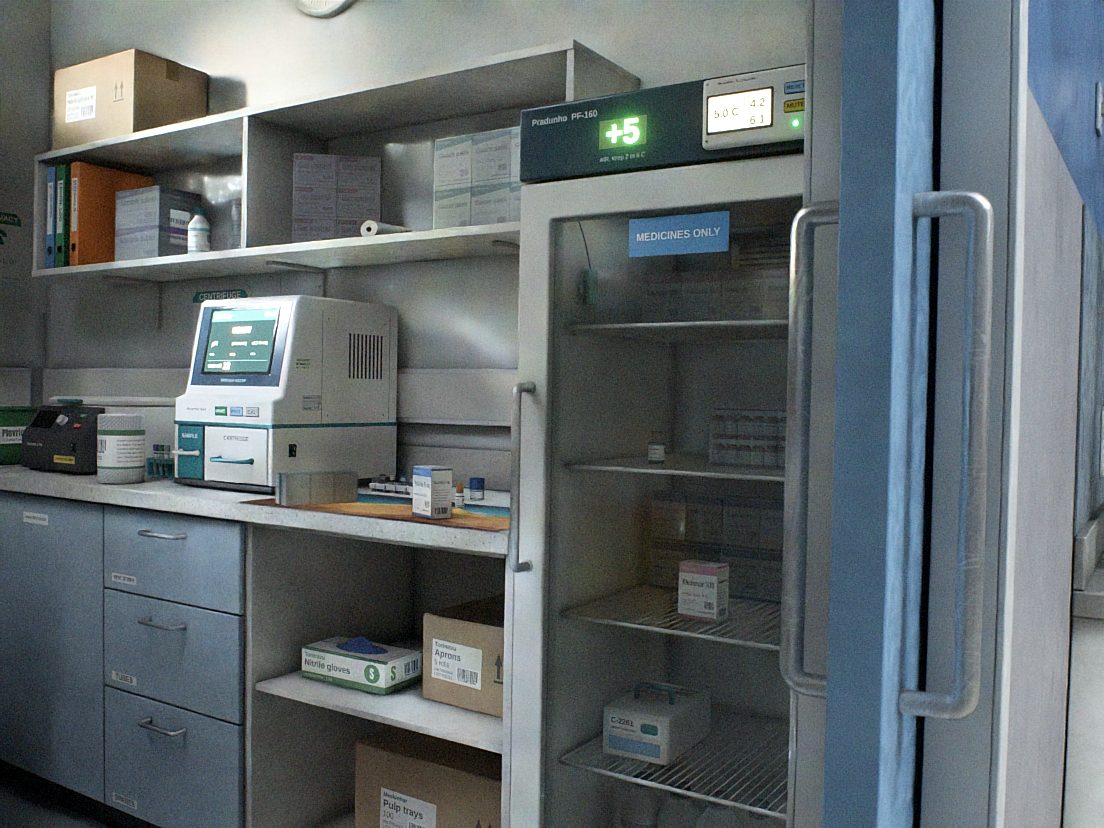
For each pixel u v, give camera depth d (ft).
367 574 7.988
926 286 2.450
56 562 8.206
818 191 2.628
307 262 8.654
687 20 7.126
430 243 7.437
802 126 4.534
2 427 9.524
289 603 7.293
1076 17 3.754
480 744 5.960
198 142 9.198
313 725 7.528
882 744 2.219
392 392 8.377
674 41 7.184
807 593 2.657
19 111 11.254
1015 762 2.821
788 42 6.724
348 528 6.291
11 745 8.644
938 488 2.472
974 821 2.432
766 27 6.806
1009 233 2.376
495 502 7.154
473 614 6.748
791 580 2.479
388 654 7.031
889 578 2.220
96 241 9.845
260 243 8.442
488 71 7.048
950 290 2.451
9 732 8.658
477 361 8.160
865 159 2.217
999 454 2.394
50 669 8.282
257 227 8.409
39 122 11.460
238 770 7.008
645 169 5.123
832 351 2.613
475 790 6.485
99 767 7.920
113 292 10.852
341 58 8.976
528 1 7.868
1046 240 3.056
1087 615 4.105
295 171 8.258
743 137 4.689
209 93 9.973
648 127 5.040
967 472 2.252
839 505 2.259
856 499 2.238
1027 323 2.725
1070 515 4.019
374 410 8.198
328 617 7.633
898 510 2.270
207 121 8.542
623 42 7.411
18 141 11.258
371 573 8.027
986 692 2.415
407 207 8.569
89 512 7.937
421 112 8.115
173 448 9.402
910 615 2.409
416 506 6.228
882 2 2.191
